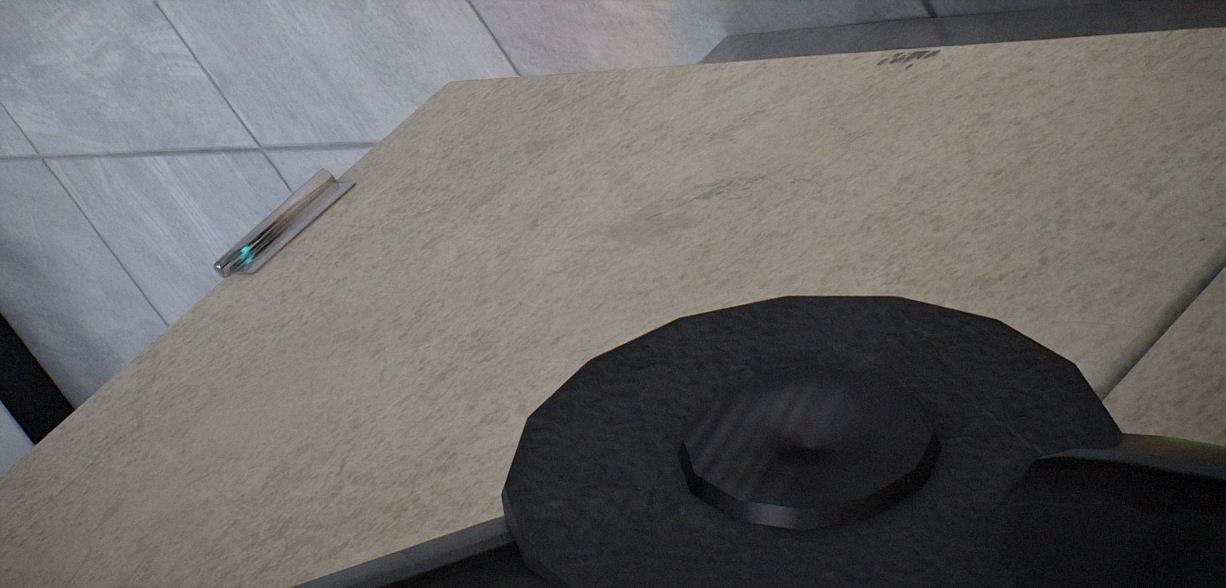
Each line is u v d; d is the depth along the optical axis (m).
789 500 0.075
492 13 1.369
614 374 0.082
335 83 1.535
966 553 0.073
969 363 0.080
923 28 1.124
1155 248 0.733
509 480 0.078
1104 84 0.828
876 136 0.886
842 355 0.081
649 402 0.080
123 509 0.972
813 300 0.084
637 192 0.955
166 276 1.895
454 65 1.429
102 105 1.783
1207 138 0.766
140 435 1.022
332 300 1.029
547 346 0.891
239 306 1.078
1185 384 0.671
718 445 0.077
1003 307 0.751
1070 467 0.075
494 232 0.997
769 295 0.834
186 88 1.677
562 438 0.079
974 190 0.818
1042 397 0.079
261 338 1.037
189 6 1.602
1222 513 0.073
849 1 1.160
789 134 0.925
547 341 0.894
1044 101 0.841
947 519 0.075
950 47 0.912
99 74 1.754
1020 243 0.775
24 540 0.999
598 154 1.004
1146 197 0.758
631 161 0.982
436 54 1.435
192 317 1.097
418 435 0.889
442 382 0.913
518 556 0.076
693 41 1.261
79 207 1.926
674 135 0.980
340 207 1.109
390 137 1.147
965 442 0.077
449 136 1.108
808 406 0.079
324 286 1.046
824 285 0.820
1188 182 0.752
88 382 2.150
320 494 0.893
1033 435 0.077
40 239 2.021
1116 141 0.794
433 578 0.076
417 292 0.990
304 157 1.623
